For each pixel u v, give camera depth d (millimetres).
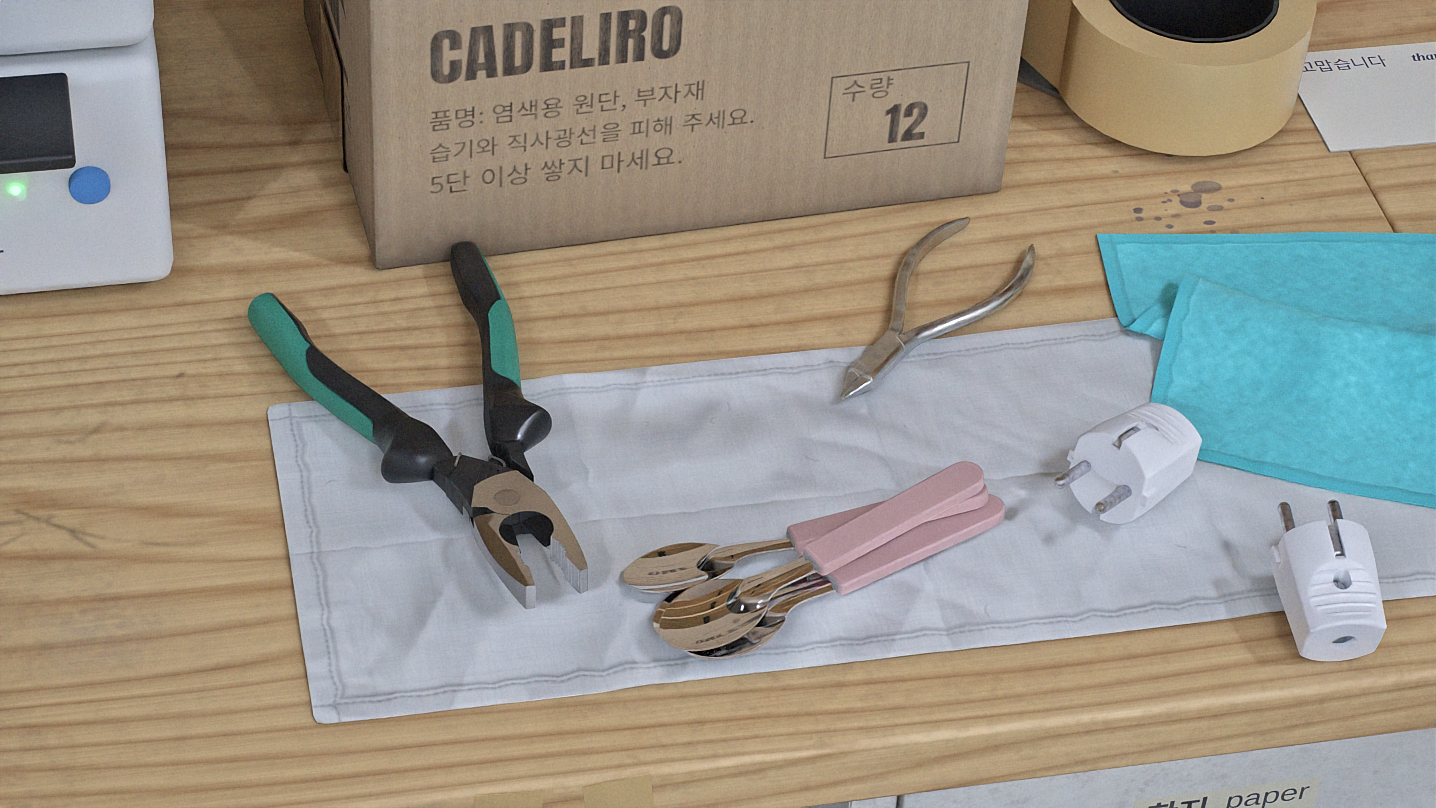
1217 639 1170
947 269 1317
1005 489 1219
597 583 1171
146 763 1099
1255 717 1158
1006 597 1178
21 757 1098
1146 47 1345
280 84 1384
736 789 1125
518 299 1288
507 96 1252
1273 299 1310
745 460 1224
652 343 1273
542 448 1223
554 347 1268
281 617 1153
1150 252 1329
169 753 1103
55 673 1127
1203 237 1338
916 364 1270
